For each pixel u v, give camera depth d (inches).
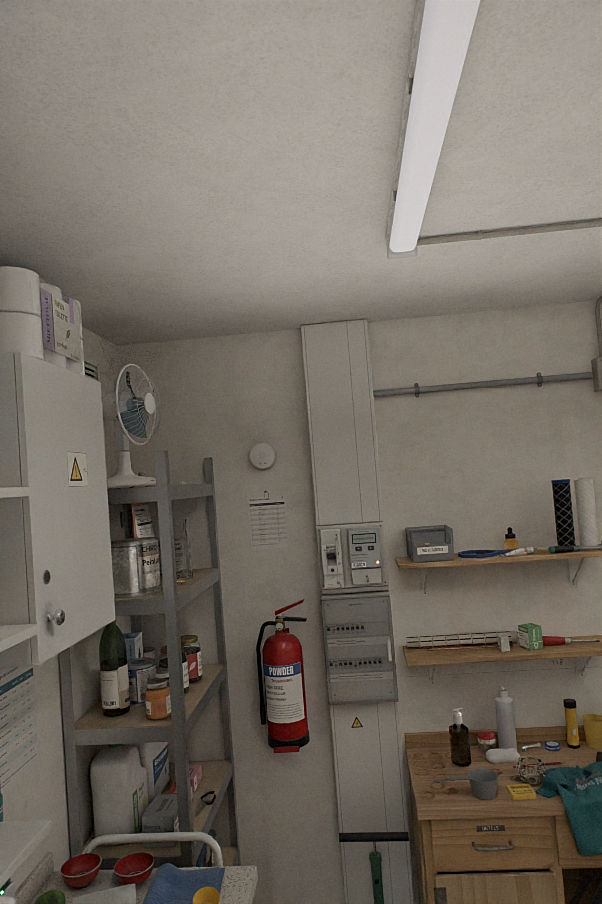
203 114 39.41
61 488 56.35
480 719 91.95
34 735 65.24
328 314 89.21
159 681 73.85
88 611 59.86
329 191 51.23
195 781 85.07
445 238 62.24
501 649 86.29
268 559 95.23
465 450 93.44
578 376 91.28
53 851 67.57
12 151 41.92
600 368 90.15
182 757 70.17
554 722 91.10
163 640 96.09
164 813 72.46
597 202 57.48
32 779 64.58
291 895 93.25
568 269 76.82
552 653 83.89
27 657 50.20
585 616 91.26
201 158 44.63
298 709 88.22
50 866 65.38
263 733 94.40
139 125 40.07
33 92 36.06
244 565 95.49
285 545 94.90
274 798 93.93
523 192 54.19
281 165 46.46
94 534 62.59
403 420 94.33
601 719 88.46
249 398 96.31
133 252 60.96
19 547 50.56
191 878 62.55
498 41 34.73
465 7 28.60
